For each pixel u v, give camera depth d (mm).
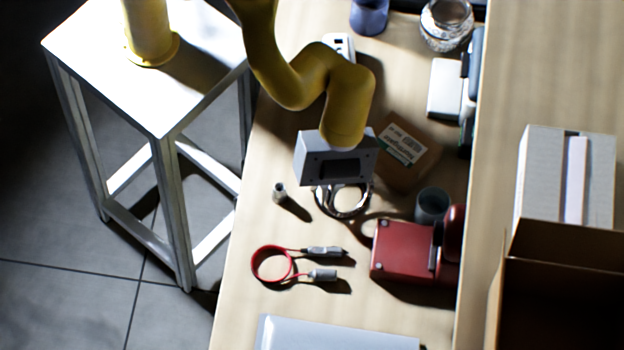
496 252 1708
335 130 1991
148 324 3202
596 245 1525
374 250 2239
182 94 2472
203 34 2534
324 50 1976
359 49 2487
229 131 3448
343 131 1987
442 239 2145
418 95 2432
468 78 2299
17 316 3233
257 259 2292
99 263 3288
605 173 1687
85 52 2530
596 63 1836
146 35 2422
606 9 1878
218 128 3454
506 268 1600
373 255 2235
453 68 2422
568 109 1803
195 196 3362
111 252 3301
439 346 2197
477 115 1809
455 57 2466
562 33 1863
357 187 2348
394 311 2231
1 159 3448
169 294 3237
